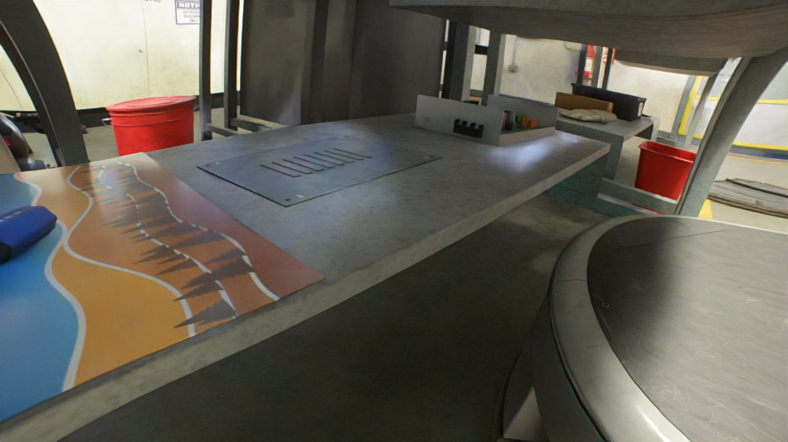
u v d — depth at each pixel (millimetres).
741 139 2854
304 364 508
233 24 1203
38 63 441
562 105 1396
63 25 1674
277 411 420
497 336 591
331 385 475
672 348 216
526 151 581
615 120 1234
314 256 247
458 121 626
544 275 776
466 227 325
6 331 148
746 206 1328
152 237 246
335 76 990
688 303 266
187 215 284
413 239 279
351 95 912
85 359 136
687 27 364
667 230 415
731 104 579
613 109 1403
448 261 813
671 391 182
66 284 182
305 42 797
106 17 1779
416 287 715
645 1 336
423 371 513
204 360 166
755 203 1358
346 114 934
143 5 1883
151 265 213
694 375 194
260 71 1218
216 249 241
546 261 833
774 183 1849
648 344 221
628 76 3212
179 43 2142
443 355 546
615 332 234
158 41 2033
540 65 3803
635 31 432
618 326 241
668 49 539
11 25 418
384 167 434
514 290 720
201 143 505
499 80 1098
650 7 335
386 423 420
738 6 298
